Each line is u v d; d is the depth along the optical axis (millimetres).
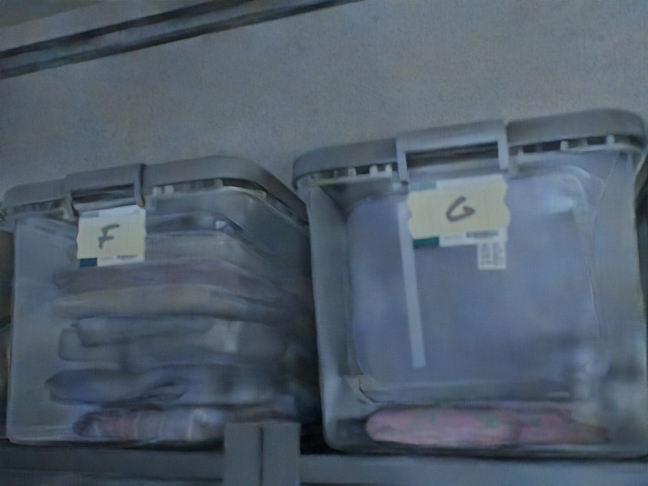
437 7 1455
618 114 563
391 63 1459
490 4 1411
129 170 695
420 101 1410
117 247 708
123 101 1711
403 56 1453
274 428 572
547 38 1345
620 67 1277
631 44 1281
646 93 1247
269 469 564
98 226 723
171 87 1666
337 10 1547
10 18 1907
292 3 998
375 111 1442
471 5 1426
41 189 745
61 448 663
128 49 1117
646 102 1243
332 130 1468
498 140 584
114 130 1696
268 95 1554
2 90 1886
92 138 1716
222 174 663
